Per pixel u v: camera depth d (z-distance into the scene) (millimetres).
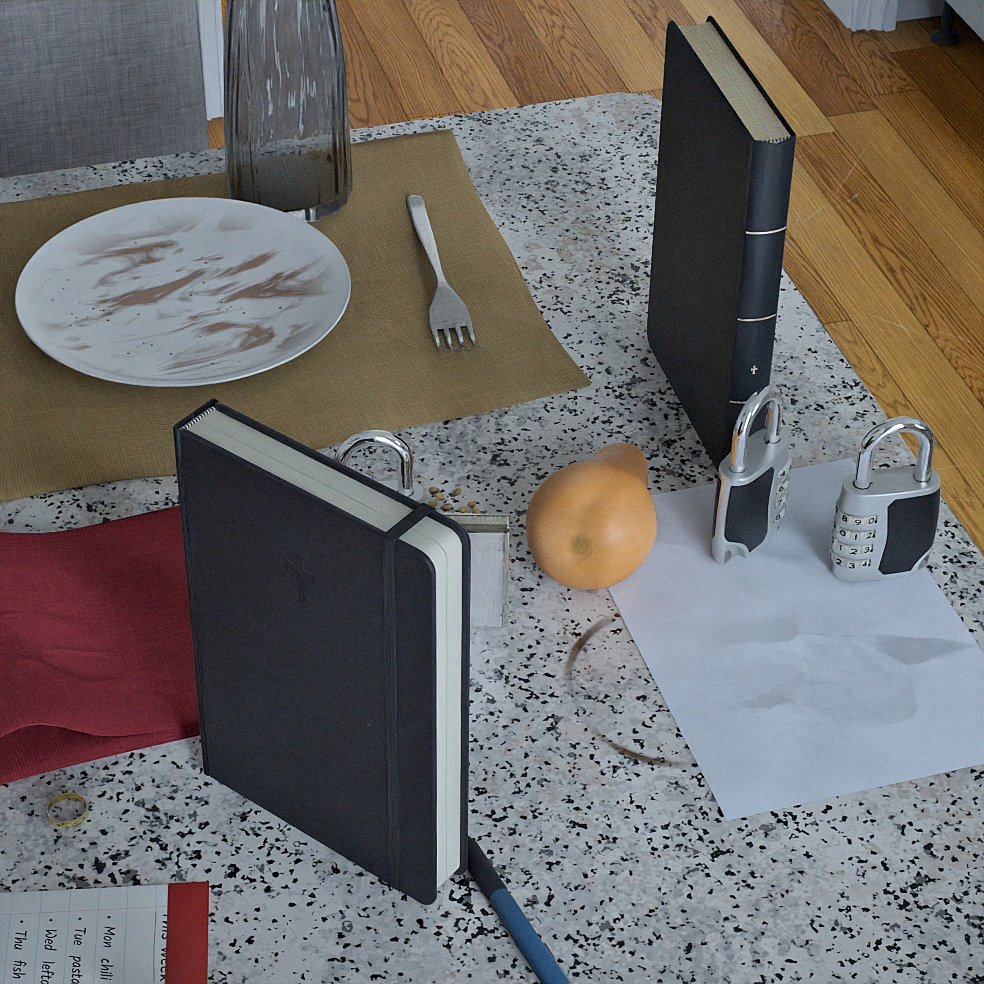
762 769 1148
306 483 986
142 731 1154
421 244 1484
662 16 3658
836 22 3650
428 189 1545
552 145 1596
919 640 1220
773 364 1406
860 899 1086
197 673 1098
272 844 1107
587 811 1126
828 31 3627
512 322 1430
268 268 1460
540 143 1598
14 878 1089
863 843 1112
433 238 1488
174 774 1141
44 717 1132
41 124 1830
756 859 1104
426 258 1484
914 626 1228
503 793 1134
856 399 1380
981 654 1212
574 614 1233
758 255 1228
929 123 3418
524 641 1217
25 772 1136
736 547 1265
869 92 3485
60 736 1154
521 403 1373
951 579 1258
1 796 1129
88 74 1823
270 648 1049
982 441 2843
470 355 1404
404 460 1198
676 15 3661
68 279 1444
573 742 1161
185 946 1058
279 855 1102
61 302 1425
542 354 1405
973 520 2728
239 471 995
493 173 1567
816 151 3354
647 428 1356
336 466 991
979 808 1131
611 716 1176
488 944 1063
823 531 1286
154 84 1842
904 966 1056
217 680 1090
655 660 1206
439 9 3666
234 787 1130
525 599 1242
